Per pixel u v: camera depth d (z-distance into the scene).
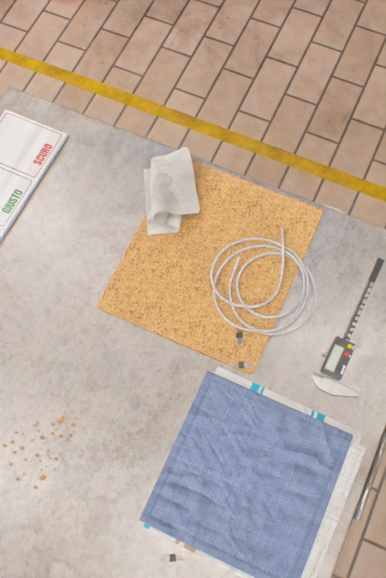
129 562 0.744
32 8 2.129
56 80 2.022
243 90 1.990
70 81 2.019
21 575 0.742
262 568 0.734
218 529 0.750
